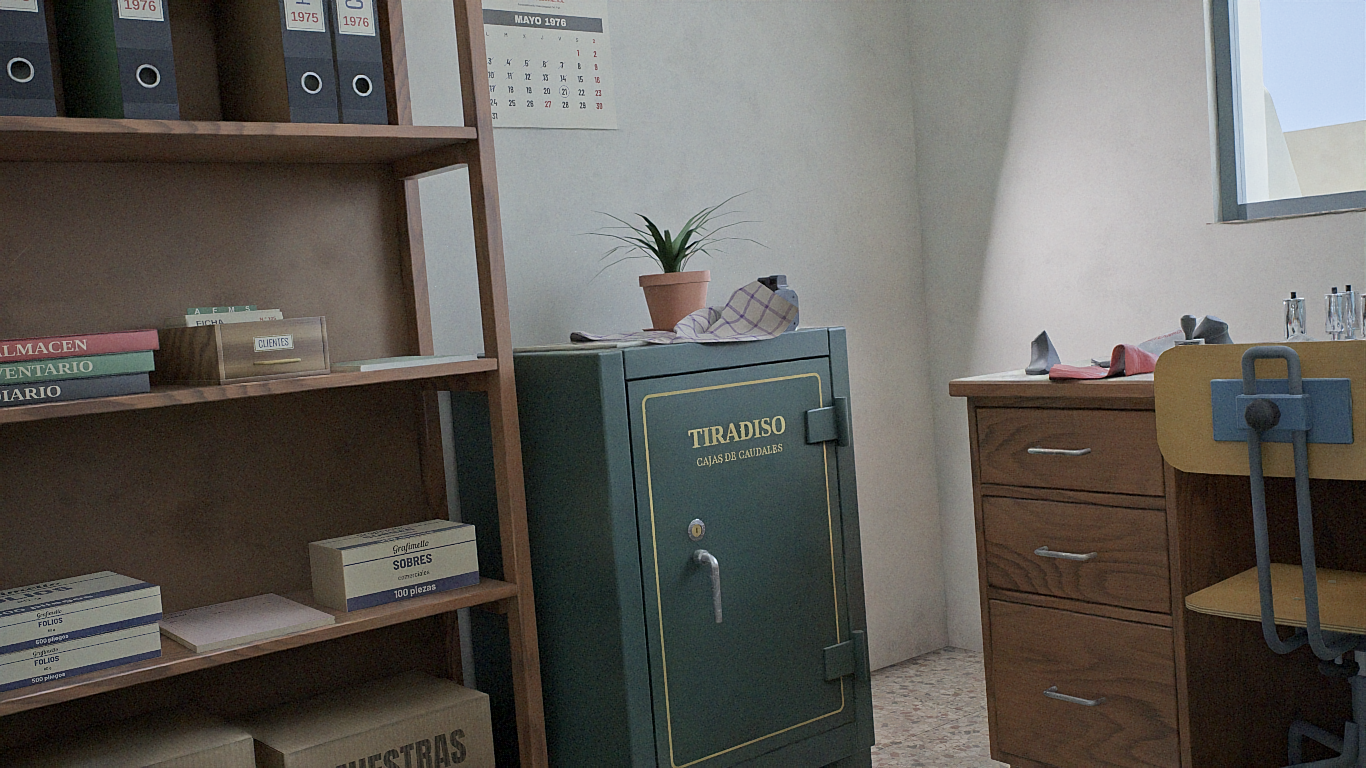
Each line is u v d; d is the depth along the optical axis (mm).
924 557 3368
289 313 2326
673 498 2222
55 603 1879
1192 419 1787
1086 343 3012
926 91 3295
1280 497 2285
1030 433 2292
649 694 2194
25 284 2069
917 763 2612
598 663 2218
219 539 2253
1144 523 2137
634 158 2805
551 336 2679
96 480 2133
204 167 2236
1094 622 2230
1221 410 1743
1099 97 2923
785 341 2378
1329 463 1662
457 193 2547
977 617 3340
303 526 2343
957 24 3201
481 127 2203
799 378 2399
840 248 3181
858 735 2495
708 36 2928
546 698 2359
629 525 2167
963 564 3358
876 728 2834
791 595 2388
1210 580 2151
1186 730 2118
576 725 2291
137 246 2170
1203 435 1776
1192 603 1866
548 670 2345
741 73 2987
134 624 1926
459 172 2550
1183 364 1789
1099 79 2919
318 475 2360
